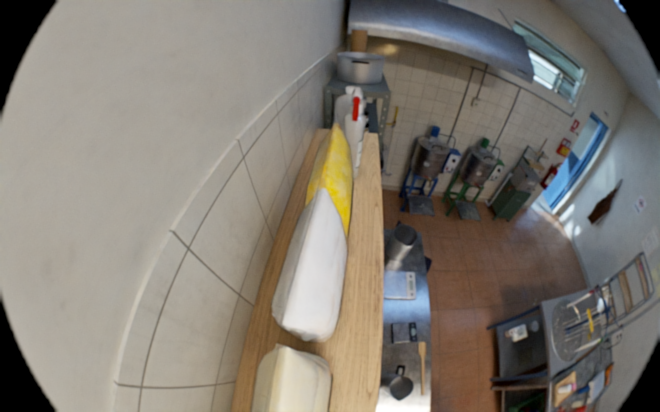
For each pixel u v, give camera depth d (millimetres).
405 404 628
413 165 2141
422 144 1921
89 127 58
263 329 311
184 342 149
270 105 327
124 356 71
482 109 1738
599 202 1551
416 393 660
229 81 204
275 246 426
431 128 2047
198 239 188
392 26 936
